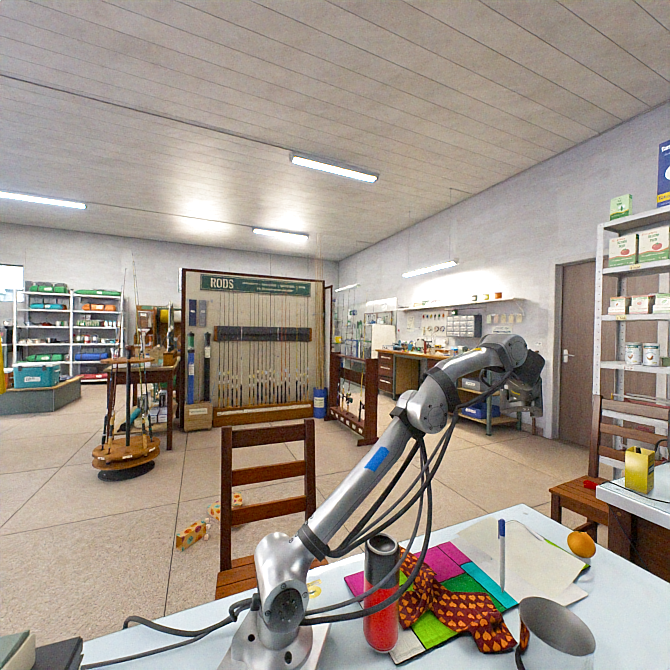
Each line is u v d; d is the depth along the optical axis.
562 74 2.473
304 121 3.079
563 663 0.399
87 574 1.528
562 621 0.465
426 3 1.956
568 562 0.644
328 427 3.911
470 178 4.161
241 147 3.537
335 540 1.805
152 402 5.072
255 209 5.356
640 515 0.903
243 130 3.234
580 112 2.892
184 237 7.074
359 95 2.730
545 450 3.255
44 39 2.243
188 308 3.810
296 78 2.555
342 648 0.478
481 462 2.927
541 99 2.740
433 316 5.439
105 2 1.982
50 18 2.090
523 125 3.086
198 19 2.080
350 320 8.475
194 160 3.826
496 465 2.866
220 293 3.958
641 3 1.935
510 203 4.124
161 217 5.818
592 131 3.160
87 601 1.378
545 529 0.778
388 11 2.008
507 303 4.148
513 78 2.519
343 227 6.218
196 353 3.854
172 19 2.083
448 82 2.570
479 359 0.574
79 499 2.190
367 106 2.860
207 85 2.643
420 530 1.908
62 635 1.224
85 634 1.230
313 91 2.691
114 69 2.498
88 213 5.673
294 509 1.120
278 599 0.408
